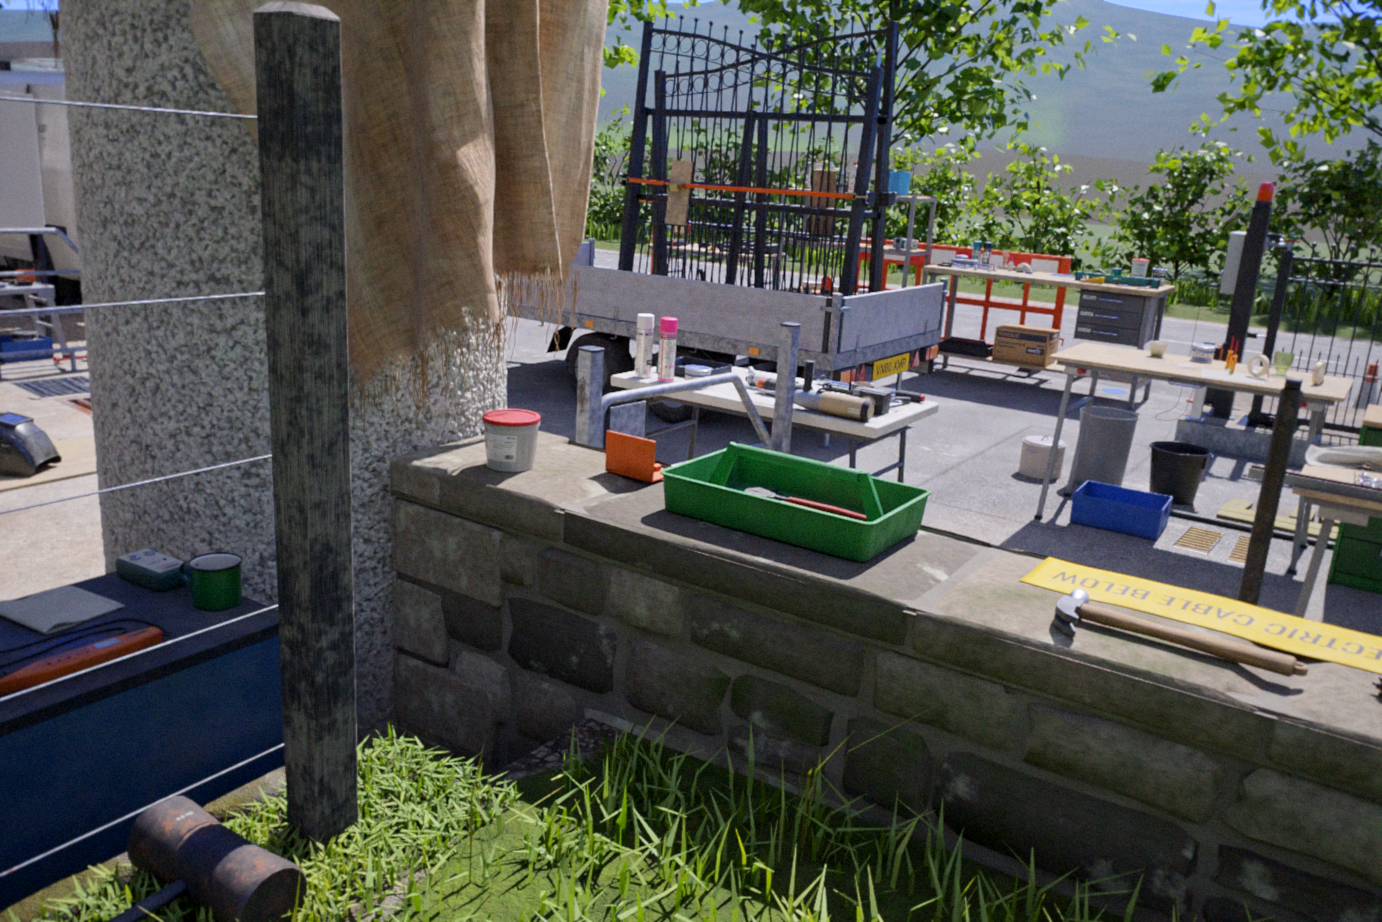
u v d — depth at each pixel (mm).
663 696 1953
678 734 1975
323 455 1466
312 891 1516
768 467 2153
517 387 7531
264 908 1416
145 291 2174
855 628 1704
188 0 2006
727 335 6319
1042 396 8362
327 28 1342
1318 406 4537
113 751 1676
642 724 2019
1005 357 8596
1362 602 4465
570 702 2104
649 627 1944
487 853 1638
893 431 4105
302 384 1418
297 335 1404
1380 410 4680
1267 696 1442
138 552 2055
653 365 6739
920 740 1692
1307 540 5166
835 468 1920
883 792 1732
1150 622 1564
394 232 2167
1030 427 7279
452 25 1985
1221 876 1463
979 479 5941
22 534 4303
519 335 9655
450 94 2009
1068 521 5298
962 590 1729
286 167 1354
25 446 4919
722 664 1889
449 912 1504
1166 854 1502
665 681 1943
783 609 1772
